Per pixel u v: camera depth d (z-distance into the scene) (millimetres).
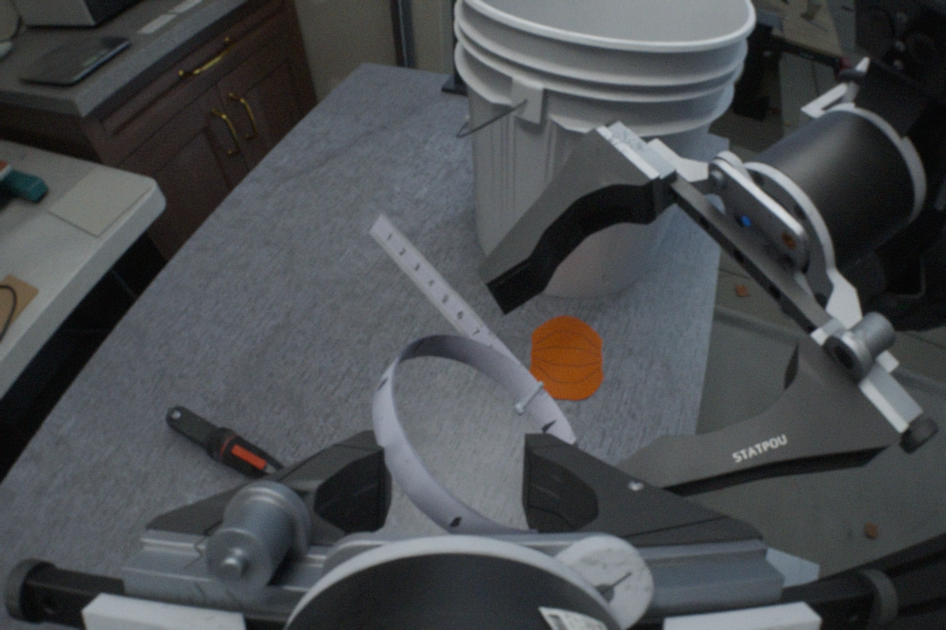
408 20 1183
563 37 390
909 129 149
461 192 802
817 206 155
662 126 458
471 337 227
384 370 623
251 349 639
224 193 1279
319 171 836
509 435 577
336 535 99
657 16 589
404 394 605
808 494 1245
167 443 564
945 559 256
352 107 946
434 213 775
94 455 552
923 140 162
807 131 170
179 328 657
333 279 703
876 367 140
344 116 929
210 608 82
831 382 141
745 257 179
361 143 878
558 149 491
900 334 1535
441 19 1200
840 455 150
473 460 560
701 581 88
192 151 1125
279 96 1340
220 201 1270
